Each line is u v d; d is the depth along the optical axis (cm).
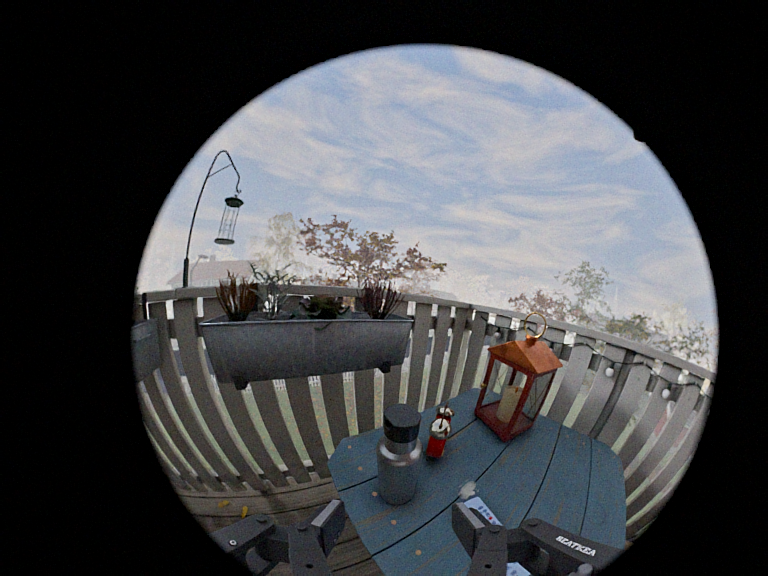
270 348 27.4
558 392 57.9
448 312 88.3
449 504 21.9
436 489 25.2
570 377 53.9
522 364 35.8
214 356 18.1
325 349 36.2
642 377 27.9
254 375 25.8
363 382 67.4
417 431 18.3
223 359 19.9
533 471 28.0
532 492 22.2
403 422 17.5
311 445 56.5
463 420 49.1
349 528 42.6
